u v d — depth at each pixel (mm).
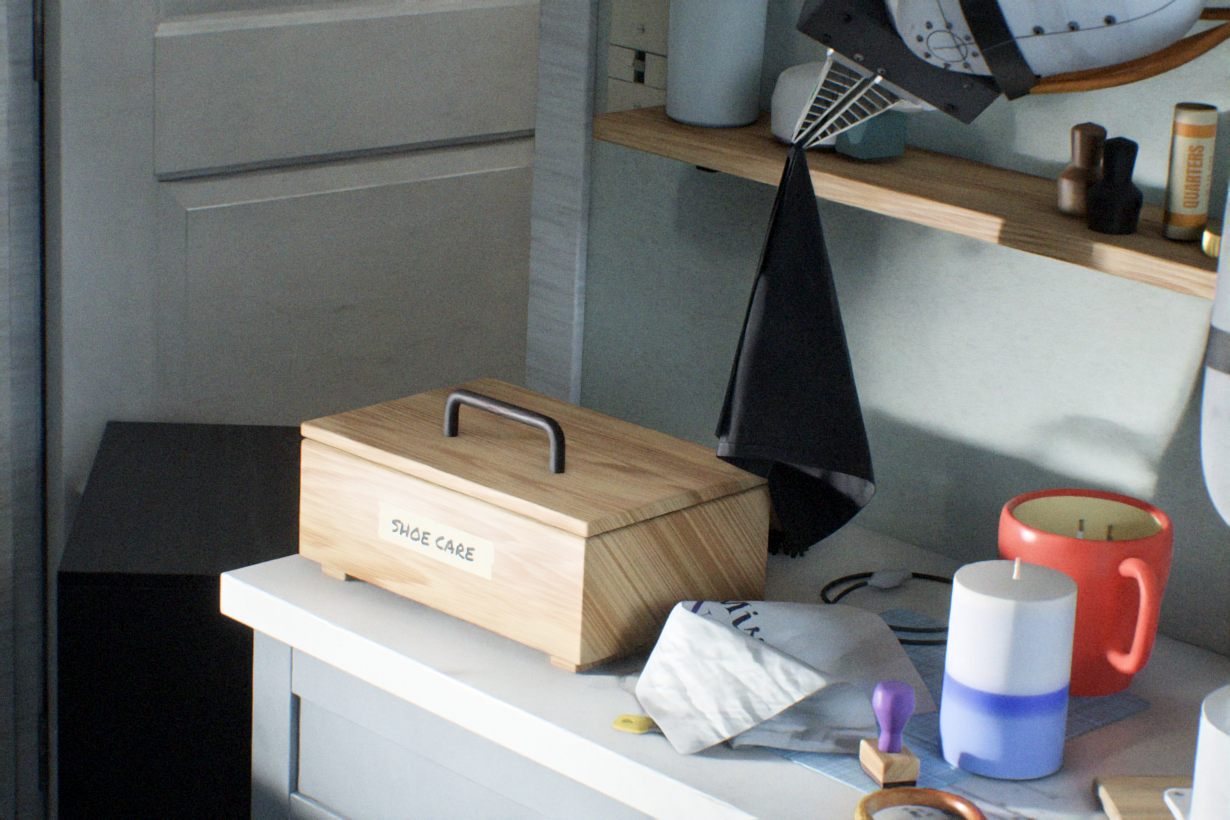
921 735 1888
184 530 2935
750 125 2213
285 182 3382
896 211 2030
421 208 3508
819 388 1940
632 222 2397
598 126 2224
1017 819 1780
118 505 2998
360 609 2056
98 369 3280
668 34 2204
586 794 1901
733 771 1827
